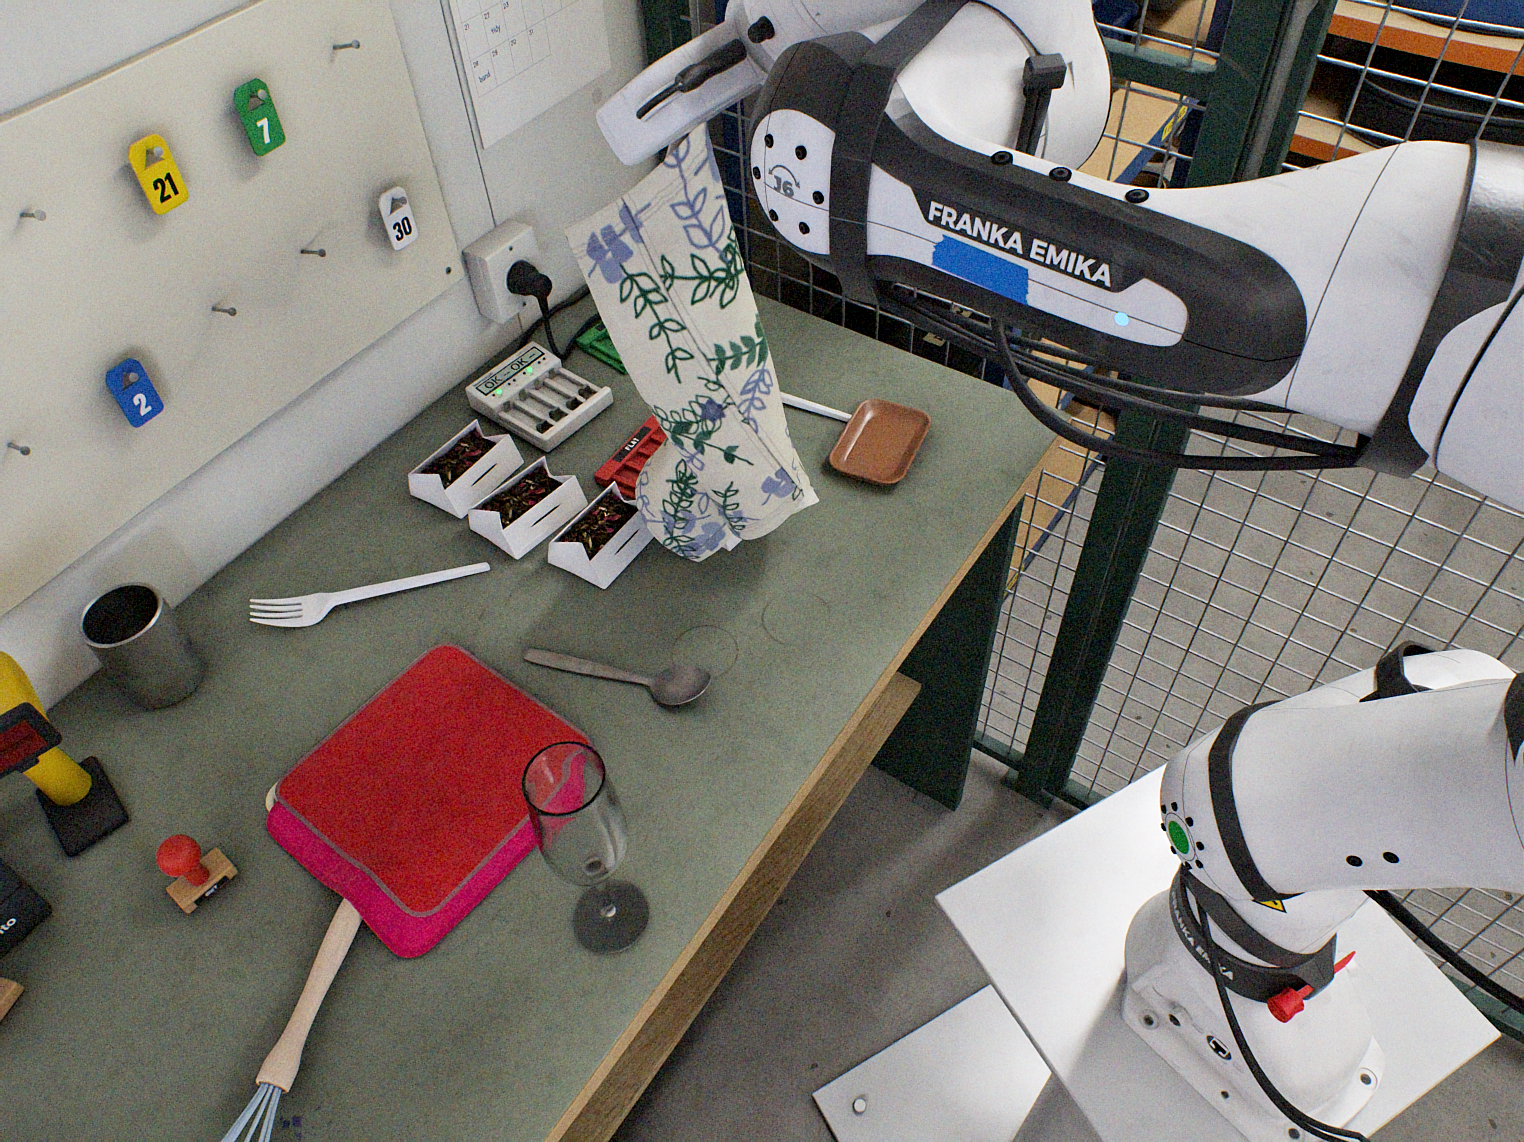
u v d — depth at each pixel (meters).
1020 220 0.411
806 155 0.457
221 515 1.074
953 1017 1.654
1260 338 0.378
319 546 1.111
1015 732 1.821
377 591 1.057
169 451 0.980
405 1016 0.807
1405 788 0.570
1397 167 0.376
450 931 0.848
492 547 1.103
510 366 1.235
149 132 0.844
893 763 1.896
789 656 1.005
